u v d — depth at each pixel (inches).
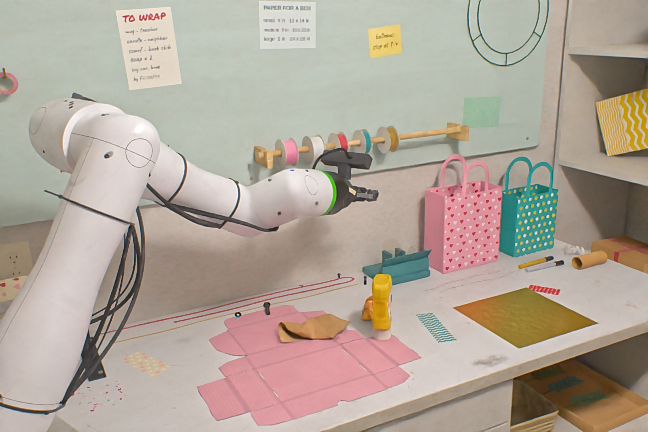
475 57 73.32
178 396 51.01
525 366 54.86
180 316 64.43
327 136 67.24
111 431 47.00
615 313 62.75
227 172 63.19
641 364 73.61
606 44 81.49
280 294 68.83
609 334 59.05
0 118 52.97
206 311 65.38
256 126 63.33
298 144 65.94
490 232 74.48
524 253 77.65
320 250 71.46
